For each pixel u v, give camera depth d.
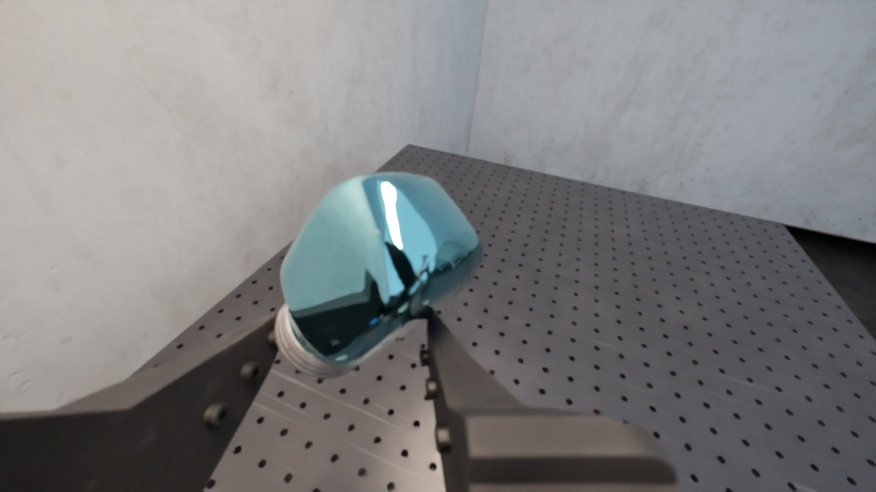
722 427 0.297
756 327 0.390
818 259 1.794
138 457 0.071
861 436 0.298
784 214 1.717
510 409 0.059
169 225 0.435
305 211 0.700
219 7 0.420
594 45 1.564
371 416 0.287
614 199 0.609
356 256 0.077
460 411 0.056
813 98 1.411
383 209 0.076
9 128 0.283
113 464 0.066
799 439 0.297
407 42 0.929
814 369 0.350
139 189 0.390
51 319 0.345
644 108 1.648
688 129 1.637
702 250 0.502
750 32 1.357
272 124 0.553
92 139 0.337
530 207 0.570
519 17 1.601
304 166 0.658
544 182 0.645
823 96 1.397
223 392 0.094
